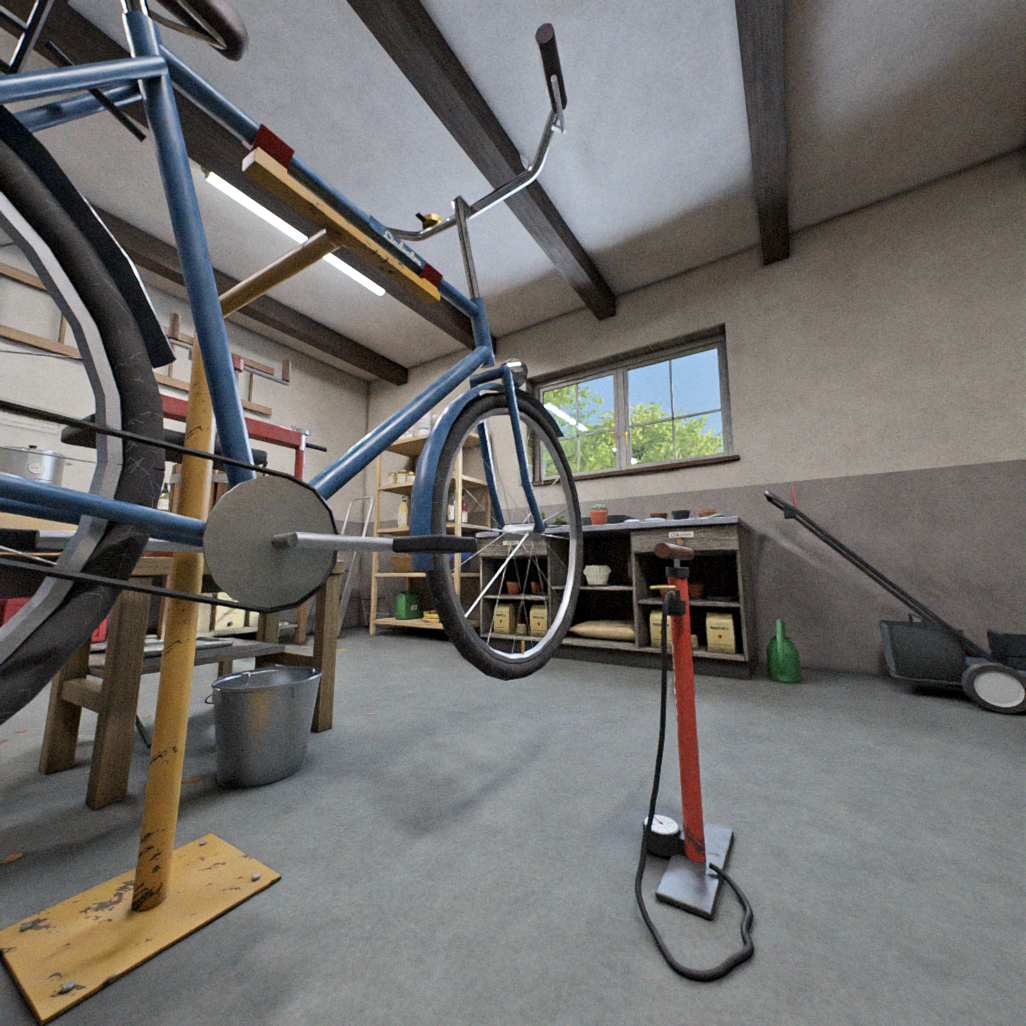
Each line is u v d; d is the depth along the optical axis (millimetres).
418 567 811
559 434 1323
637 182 2542
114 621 1166
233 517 503
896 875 848
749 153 2384
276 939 702
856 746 1455
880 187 2614
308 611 4288
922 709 1855
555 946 682
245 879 825
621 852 902
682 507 3100
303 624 3560
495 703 1908
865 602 2520
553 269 3245
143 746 1488
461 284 3407
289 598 550
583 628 2930
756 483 2874
